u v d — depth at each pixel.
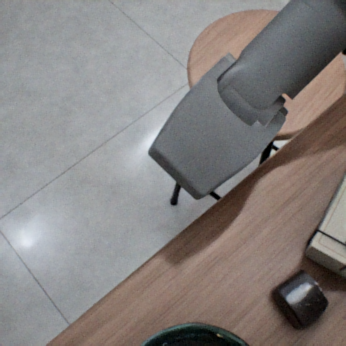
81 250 1.485
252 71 0.400
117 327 0.445
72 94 1.761
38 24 1.924
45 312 1.397
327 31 0.385
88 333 0.442
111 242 1.498
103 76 1.800
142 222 1.529
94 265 1.463
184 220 1.532
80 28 1.913
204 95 0.395
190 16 1.943
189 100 0.390
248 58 0.406
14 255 1.477
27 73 1.808
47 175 1.606
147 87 1.776
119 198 1.567
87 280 1.442
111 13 1.951
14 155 1.642
